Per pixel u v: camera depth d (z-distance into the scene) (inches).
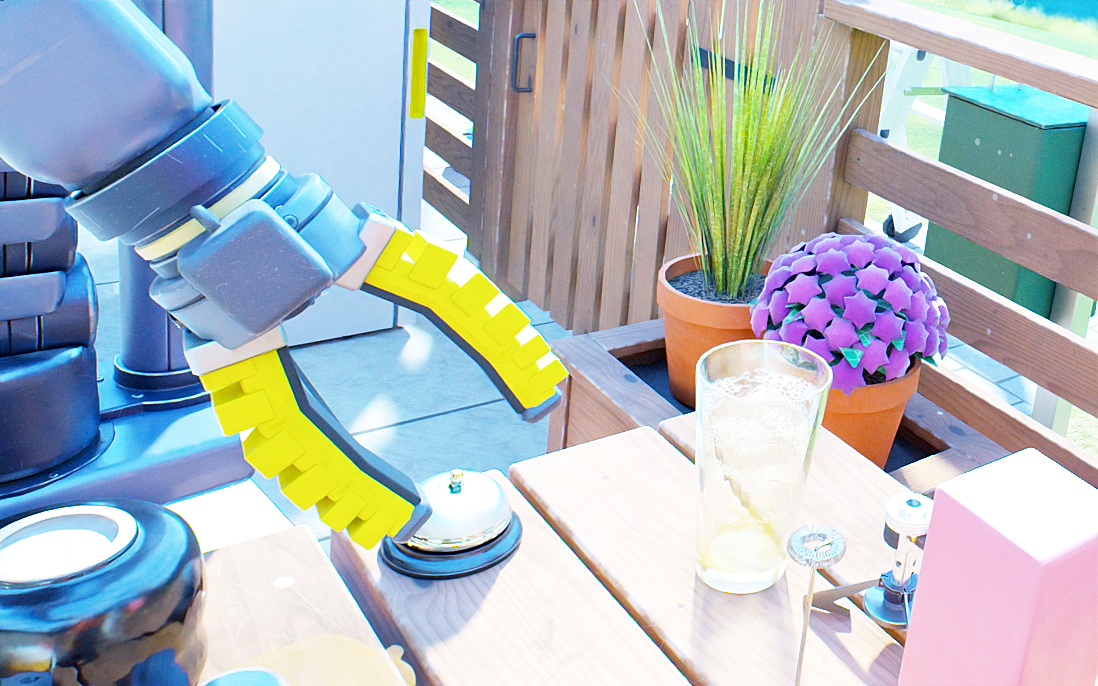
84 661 19.93
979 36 60.23
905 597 26.94
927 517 26.67
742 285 60.01
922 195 64.29
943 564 21.46
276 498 72.71
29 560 20.67
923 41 60.53
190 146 10.84
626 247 88.80
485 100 103.37
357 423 82.65
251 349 11.60
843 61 66.89
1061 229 57.17
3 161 22.27
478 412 86.94
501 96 100.88
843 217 70.20
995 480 22.08
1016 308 60.13
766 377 29.42
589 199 92.56
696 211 56.84
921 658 22.05
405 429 82.97
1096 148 81.93
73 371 25.13
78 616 19.89
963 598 21.12
